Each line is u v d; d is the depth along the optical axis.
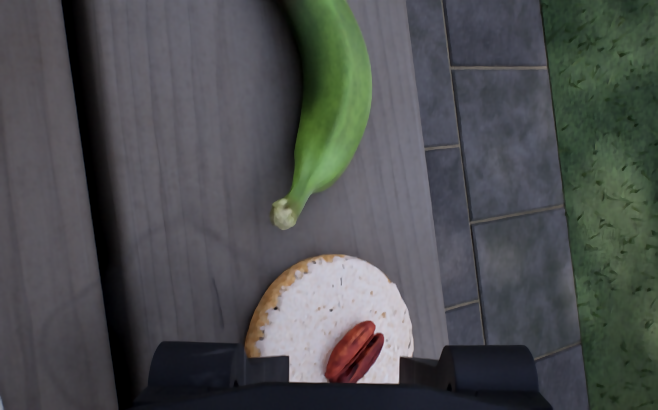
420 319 0.316
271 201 0.274
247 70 0.271
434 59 1.387
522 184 1.519
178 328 0.250
